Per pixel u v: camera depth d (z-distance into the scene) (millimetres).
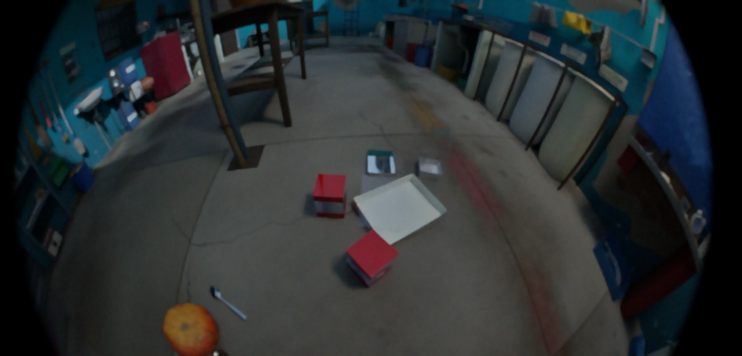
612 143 557
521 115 1129
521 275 545
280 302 493
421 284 553
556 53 817
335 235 661
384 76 1864
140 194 700
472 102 1591
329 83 1653
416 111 1317
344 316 483
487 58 1281
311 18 4501
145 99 1635
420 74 2049
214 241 599
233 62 2979
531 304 463
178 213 657
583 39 515
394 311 497
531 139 1043
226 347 365
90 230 428
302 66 1645
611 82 435
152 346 262
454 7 1742
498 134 1218
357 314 489
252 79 905
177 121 1291
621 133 467
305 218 700
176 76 1856
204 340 306
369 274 456
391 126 1149
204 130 1130
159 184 764
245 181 808
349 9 4455
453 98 1591
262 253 594
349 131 1091
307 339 429
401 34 2548
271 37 706
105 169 838
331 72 1917
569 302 425
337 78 1762
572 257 560
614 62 348
